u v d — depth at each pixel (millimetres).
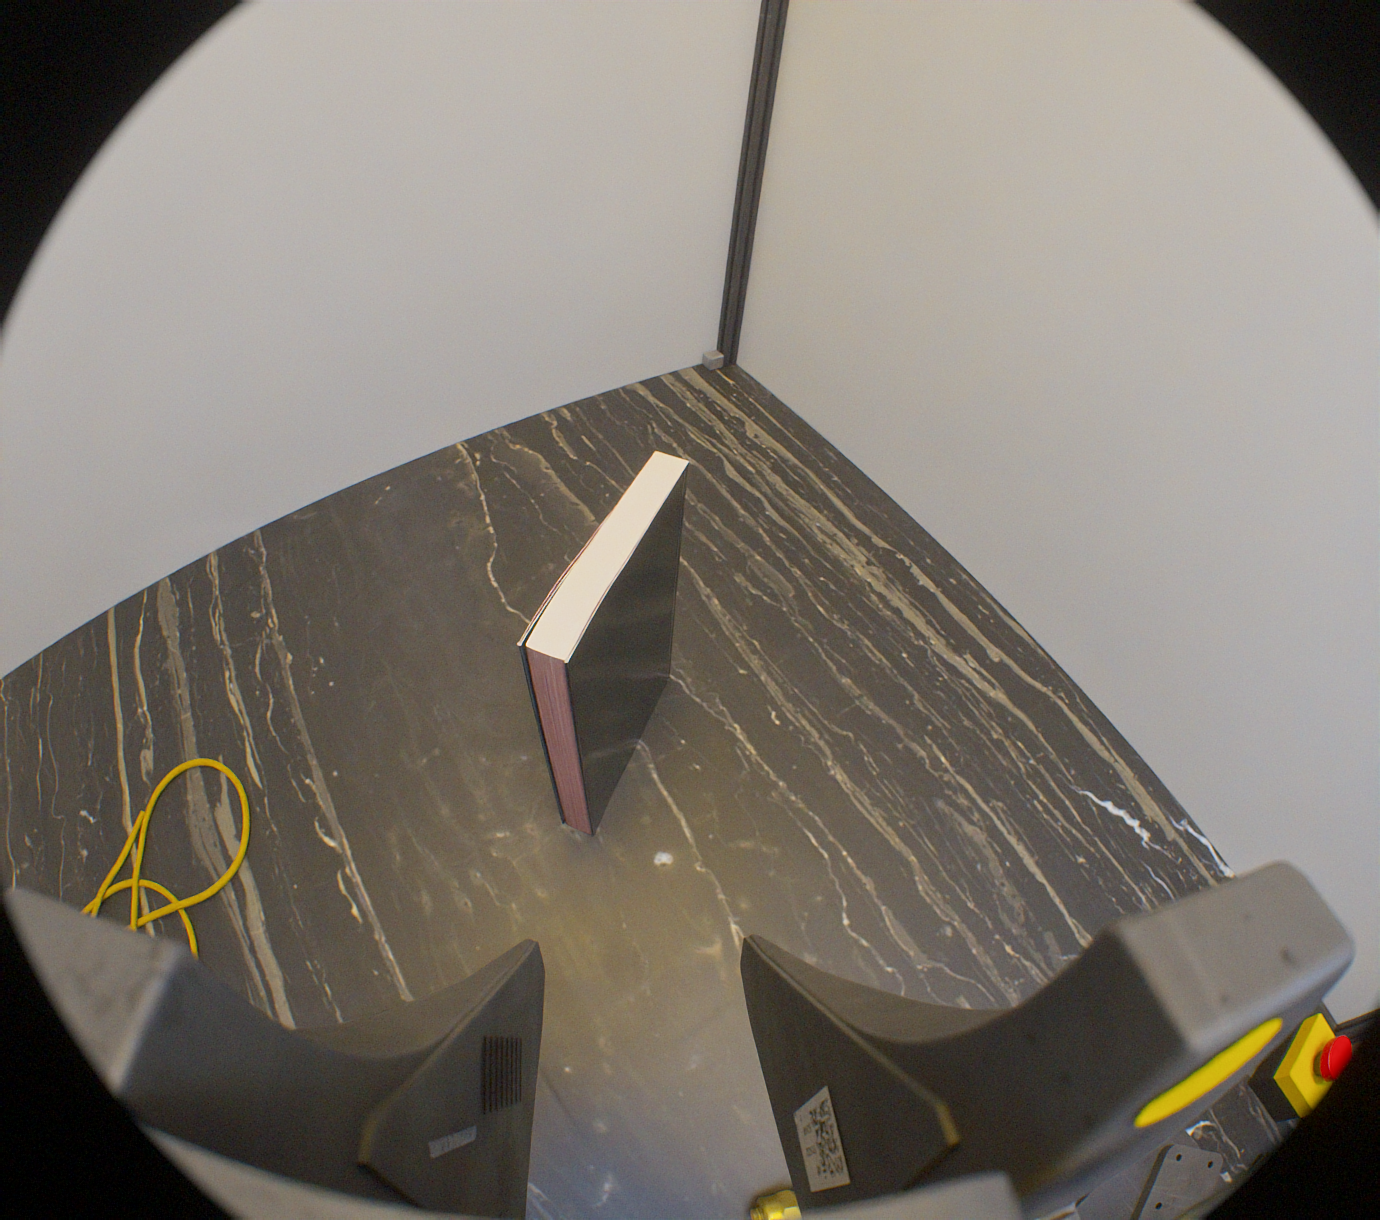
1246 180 258
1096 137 333
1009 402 518
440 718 491
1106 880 454
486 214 515
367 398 576
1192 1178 262
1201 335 346
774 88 541
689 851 452
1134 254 360
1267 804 412
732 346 798
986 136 405
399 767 461
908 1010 72
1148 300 369
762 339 757
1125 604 494
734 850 455
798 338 705
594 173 543
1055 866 461
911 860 460
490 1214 62
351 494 625
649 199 599
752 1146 329
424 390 612
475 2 349
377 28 322
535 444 691
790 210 621
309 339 494
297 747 456
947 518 637
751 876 445
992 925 431
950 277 507
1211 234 302
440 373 610
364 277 487
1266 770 408
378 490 631
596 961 397
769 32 484
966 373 543
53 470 374
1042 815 488
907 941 422
